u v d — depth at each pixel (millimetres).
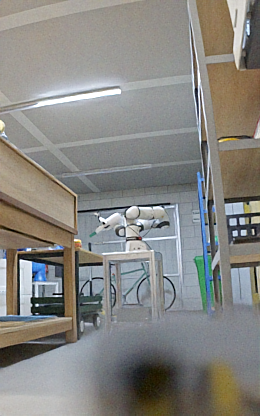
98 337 64
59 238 2594
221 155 1477
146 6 2472
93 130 4503
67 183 6576
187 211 6798
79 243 3119
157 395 59
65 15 2520
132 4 2447
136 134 4676
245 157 1507
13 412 998
